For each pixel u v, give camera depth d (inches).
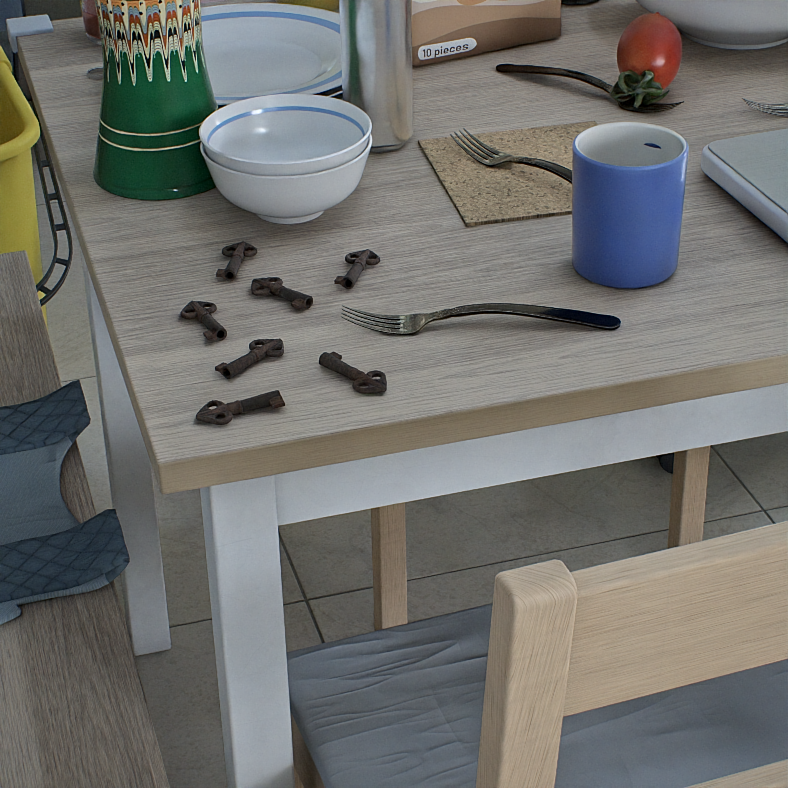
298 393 46.41
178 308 50.34
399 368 47.36
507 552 89.05
